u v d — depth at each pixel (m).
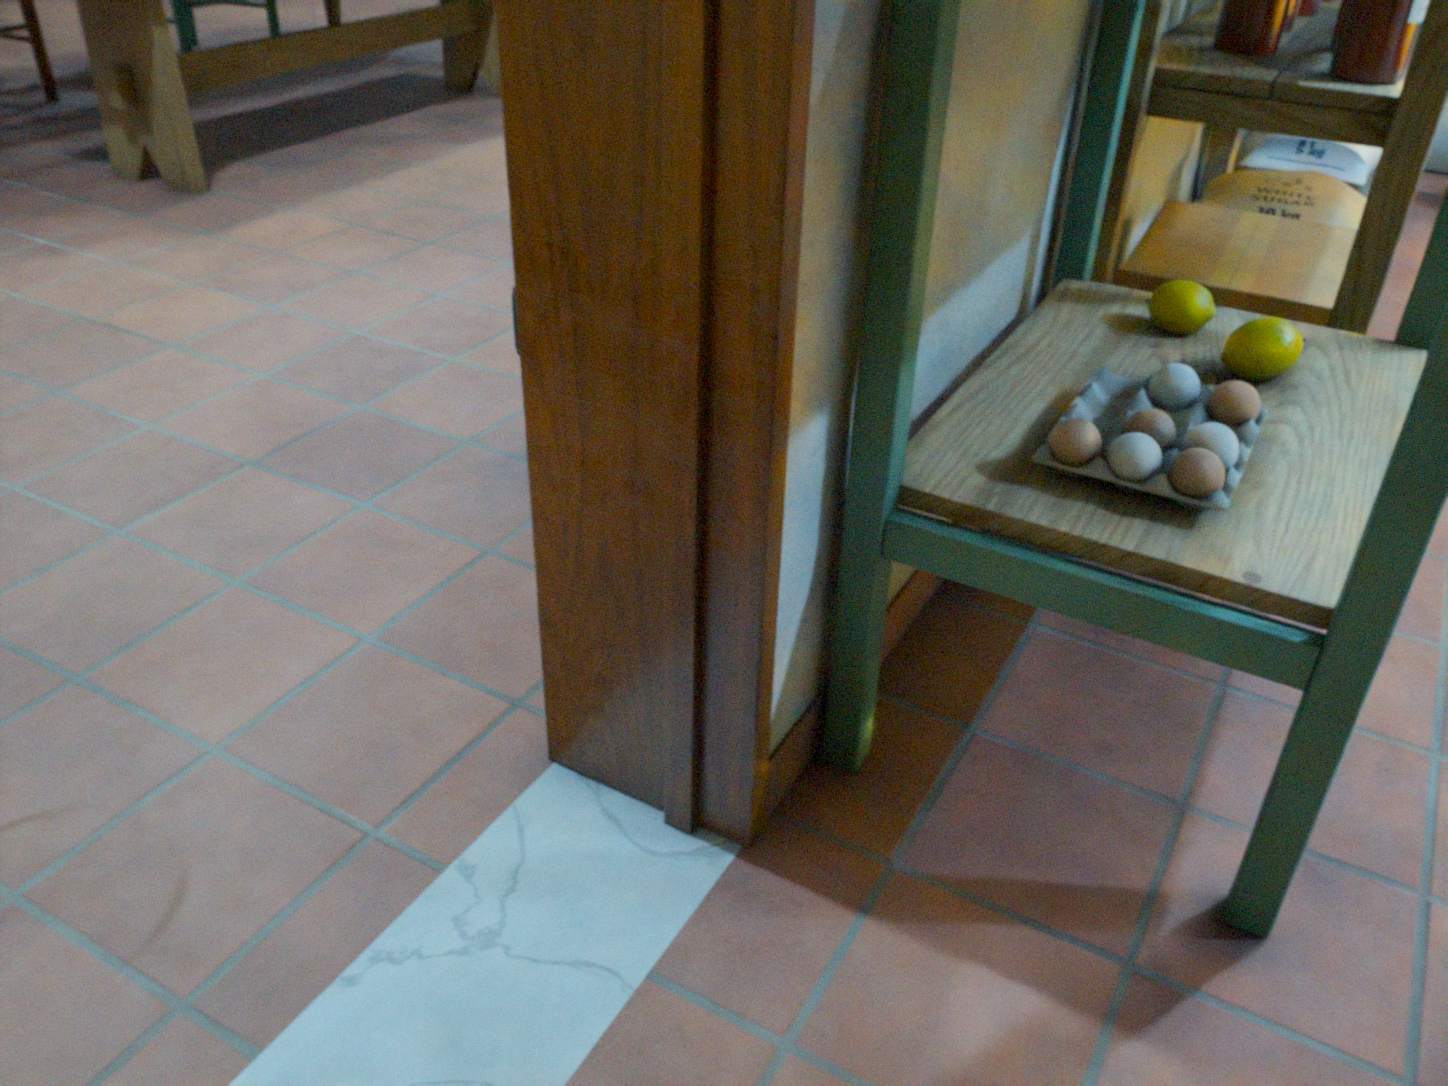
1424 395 0.713
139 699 1.163
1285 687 1.229
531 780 1.084
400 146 2.925
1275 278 1.492
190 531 1.422
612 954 0.926
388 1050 0.851
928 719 1.171
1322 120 1.289
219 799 1.053
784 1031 0.873
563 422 0.899
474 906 0.961
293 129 3.035
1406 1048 0.875
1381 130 1.266
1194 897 0.990
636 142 0.755
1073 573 0.894
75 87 3.363
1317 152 2.281
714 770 0.995
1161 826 1.057
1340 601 0.799
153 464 1.556
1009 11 1.016
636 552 0.923
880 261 0.851
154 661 1.213
